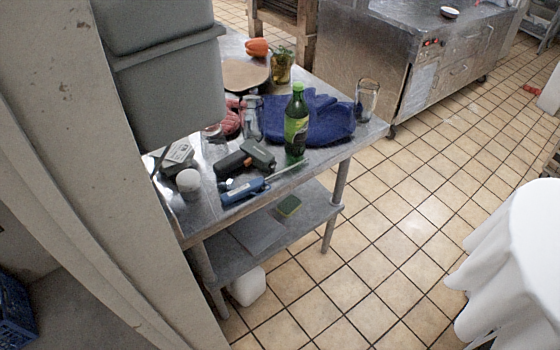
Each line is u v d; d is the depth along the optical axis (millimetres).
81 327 1362
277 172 842
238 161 851
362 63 2084
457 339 1321
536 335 750
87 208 383
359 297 1503
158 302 630
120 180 392
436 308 1440
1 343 1143
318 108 998
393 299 1488
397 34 1734
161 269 565
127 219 440
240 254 1196
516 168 2106
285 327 1410
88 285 468
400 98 2066
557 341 671
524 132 2419
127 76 451
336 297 1507
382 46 1872
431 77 1996
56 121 291
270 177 832
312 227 1282
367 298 1498
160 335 733
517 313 849
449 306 1441
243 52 1353
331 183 2008
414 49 1693
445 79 2162
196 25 468
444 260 1622
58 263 1560
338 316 1442
